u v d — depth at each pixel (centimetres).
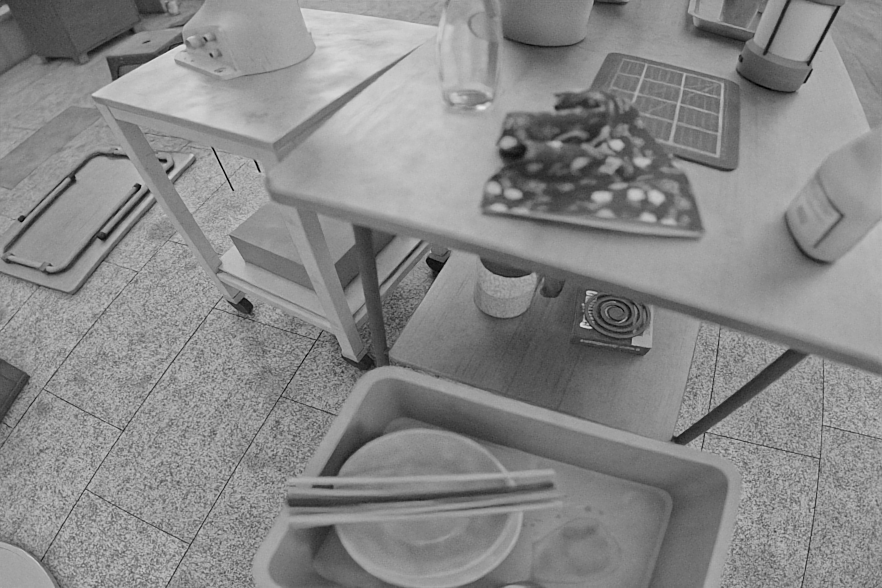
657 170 44.0
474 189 44.3
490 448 59.1
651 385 80.7
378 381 52.7
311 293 102.4
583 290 88.6
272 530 42.6
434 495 41.1
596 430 48.6
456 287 93.3
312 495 41.7
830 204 35.3
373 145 48.4
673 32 67.7
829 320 35.5
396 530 45.4
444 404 54.2
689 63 61.0
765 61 54.8
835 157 34.9
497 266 75.6
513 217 42.2
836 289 37.4
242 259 108.2
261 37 59.9
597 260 39.3
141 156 75.4
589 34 65.5
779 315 35.9
